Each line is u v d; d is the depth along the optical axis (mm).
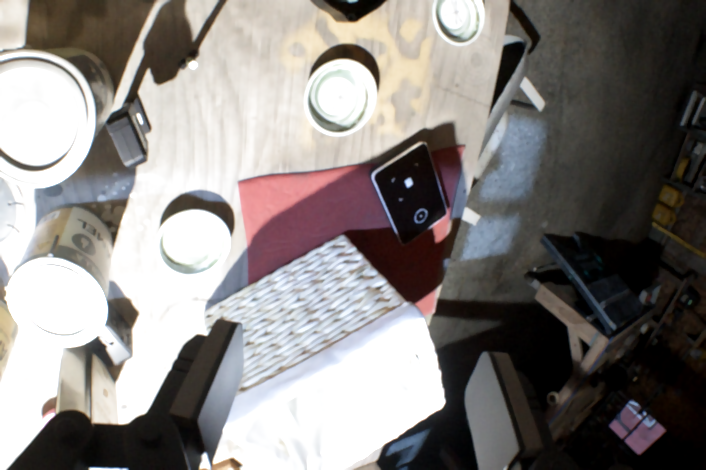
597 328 2292
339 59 408
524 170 2265
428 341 429
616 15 1952
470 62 511
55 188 345
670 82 2779
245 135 429
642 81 2501
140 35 313
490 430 87
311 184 501
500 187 2234
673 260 4200
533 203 2491
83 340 326
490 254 2541
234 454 751
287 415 545
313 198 514
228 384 93
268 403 372
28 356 415
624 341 2569
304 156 478
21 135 216
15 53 186
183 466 57
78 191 362
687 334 4009
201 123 398
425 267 693
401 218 576
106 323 408
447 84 515
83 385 390
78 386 386
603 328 2308
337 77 432
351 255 516
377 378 598
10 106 202
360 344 392
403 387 592
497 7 477
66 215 340
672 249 4163
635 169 3176
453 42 455
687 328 4010
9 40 250
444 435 4120
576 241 2973
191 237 453
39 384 443
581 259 2684
